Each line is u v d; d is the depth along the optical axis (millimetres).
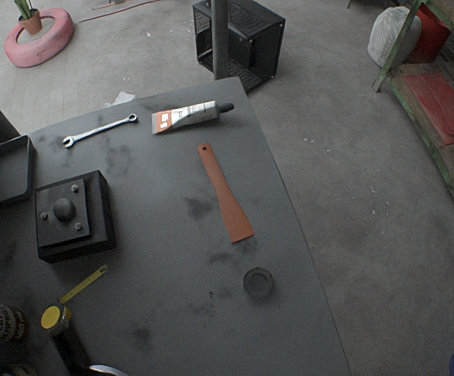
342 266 1334
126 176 557
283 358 433
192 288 478
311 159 1557
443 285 1277
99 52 1893
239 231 511
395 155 1578
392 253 1354
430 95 1511
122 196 541
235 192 546
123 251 501
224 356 435
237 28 1365
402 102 1544
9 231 508
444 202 1464
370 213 1438
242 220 519
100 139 591
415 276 1304
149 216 527
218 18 654
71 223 463
